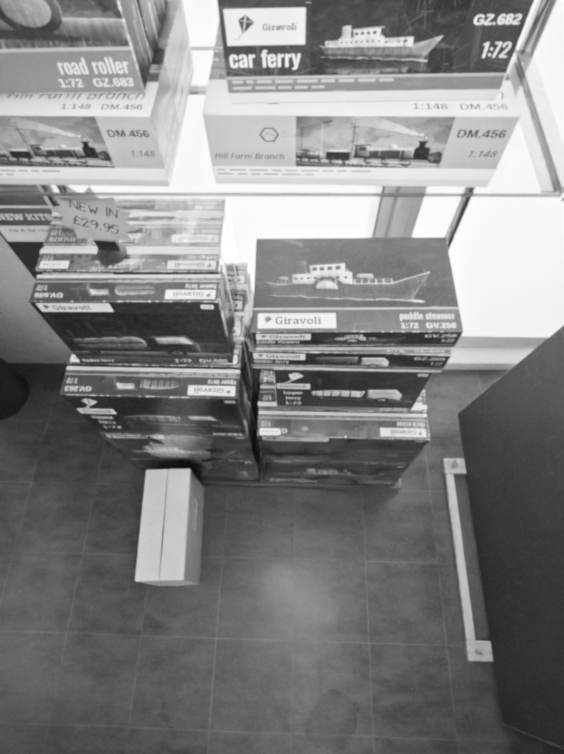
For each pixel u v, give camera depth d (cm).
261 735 129.3
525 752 126.4
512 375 134.0
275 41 45.2
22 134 52.8
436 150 53.0
